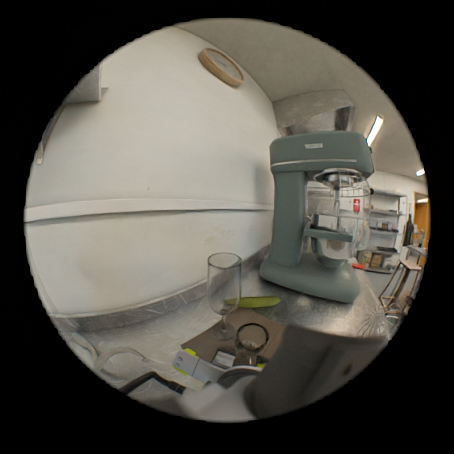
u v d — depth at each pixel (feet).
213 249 1.157
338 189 1.001
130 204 0.532
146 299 0.641
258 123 1.630
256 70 1.120
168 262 0.805
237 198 1.358
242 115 1.274
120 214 0.522
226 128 1.088
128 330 0.386
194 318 0.727
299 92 1.493
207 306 0.895
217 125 0.988
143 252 0.654
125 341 0.277
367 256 3.665
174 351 0.371
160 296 0.739
